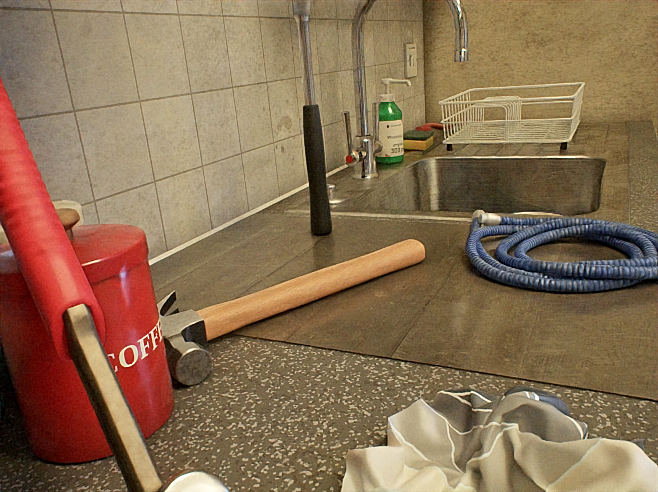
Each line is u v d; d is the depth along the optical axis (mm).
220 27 853
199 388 458
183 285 670
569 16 1561
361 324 538
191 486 244
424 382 440
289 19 1026
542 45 1610
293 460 368
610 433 369
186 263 743
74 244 372
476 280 614
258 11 938
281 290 565
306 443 382
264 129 977
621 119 1588
